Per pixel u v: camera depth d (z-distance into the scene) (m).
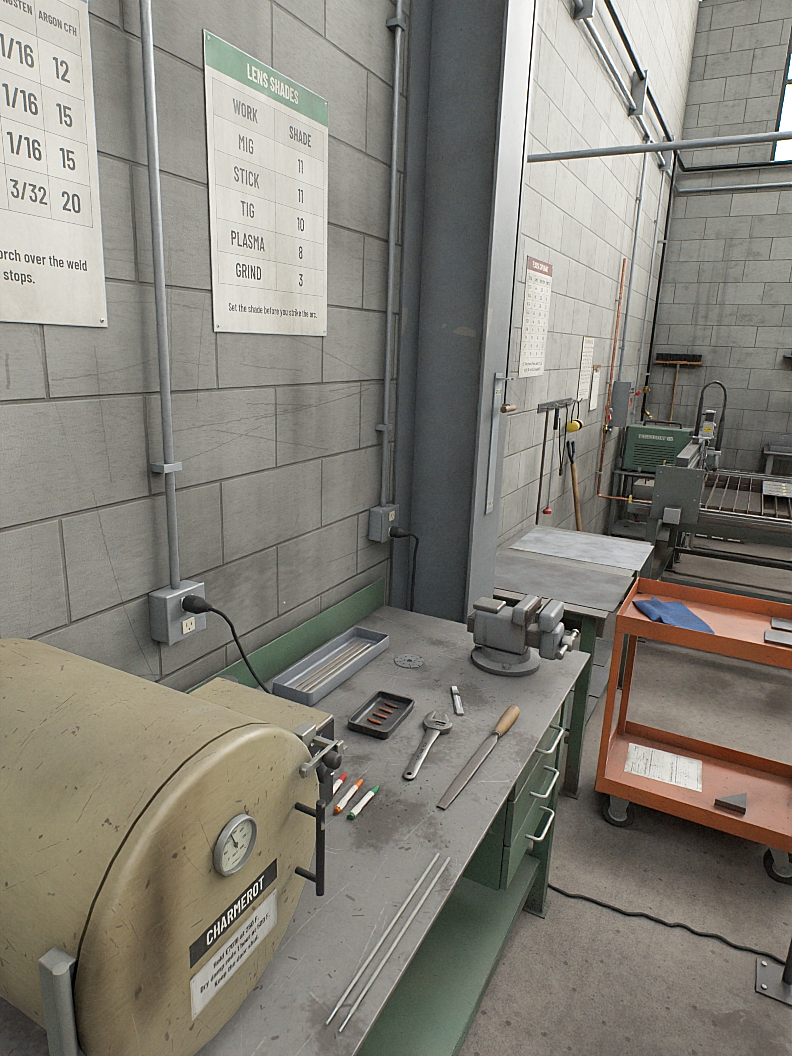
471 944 1.796
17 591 1.134
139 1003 0.673
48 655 0.951
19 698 0.831
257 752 0.789
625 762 2.687
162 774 0.705
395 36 1.848
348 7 1.682
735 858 2.417
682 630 2.244
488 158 2.028
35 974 0.654
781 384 6.643
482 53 1.973
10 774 0.741
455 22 1.990
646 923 2.128
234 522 1.596
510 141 1.958
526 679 1.811
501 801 1.321
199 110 1.319
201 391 1.438
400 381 2.193
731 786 2.563
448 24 2.000
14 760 0.752
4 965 0.678
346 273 1.851
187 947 0.723
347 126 1.753
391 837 1.214
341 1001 0.903
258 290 1.542
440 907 1.067
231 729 0.783
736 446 6.944
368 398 2.057
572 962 1.982
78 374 1.173
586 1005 1.854
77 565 1.230
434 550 2.399
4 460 1.080
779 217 6.365
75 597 1.237
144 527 1.356
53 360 1.128
